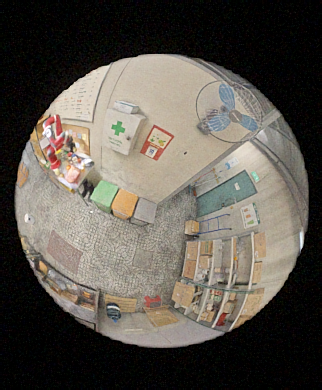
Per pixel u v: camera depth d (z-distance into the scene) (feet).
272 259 1.267
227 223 5.542
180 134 1.864
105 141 1.807
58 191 3.263
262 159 3.431
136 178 3.706
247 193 4.718
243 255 3.266
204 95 0.783
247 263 2.706
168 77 0.516
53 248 1.885
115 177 3.841
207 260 4.489
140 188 4.303
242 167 5.456
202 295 3.691
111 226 4.840
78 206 4.021
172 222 7.315
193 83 0.567
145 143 2.245
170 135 1.933
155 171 3.201
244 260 3.011
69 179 2.130
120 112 1.132
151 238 5.875
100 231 4.341
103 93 0.688
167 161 2.727
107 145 1.930
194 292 3.589
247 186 4.827
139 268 4.542
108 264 3.729
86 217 4.134
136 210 4.202
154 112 1.416
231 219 5.346
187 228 7.399
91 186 4.132
